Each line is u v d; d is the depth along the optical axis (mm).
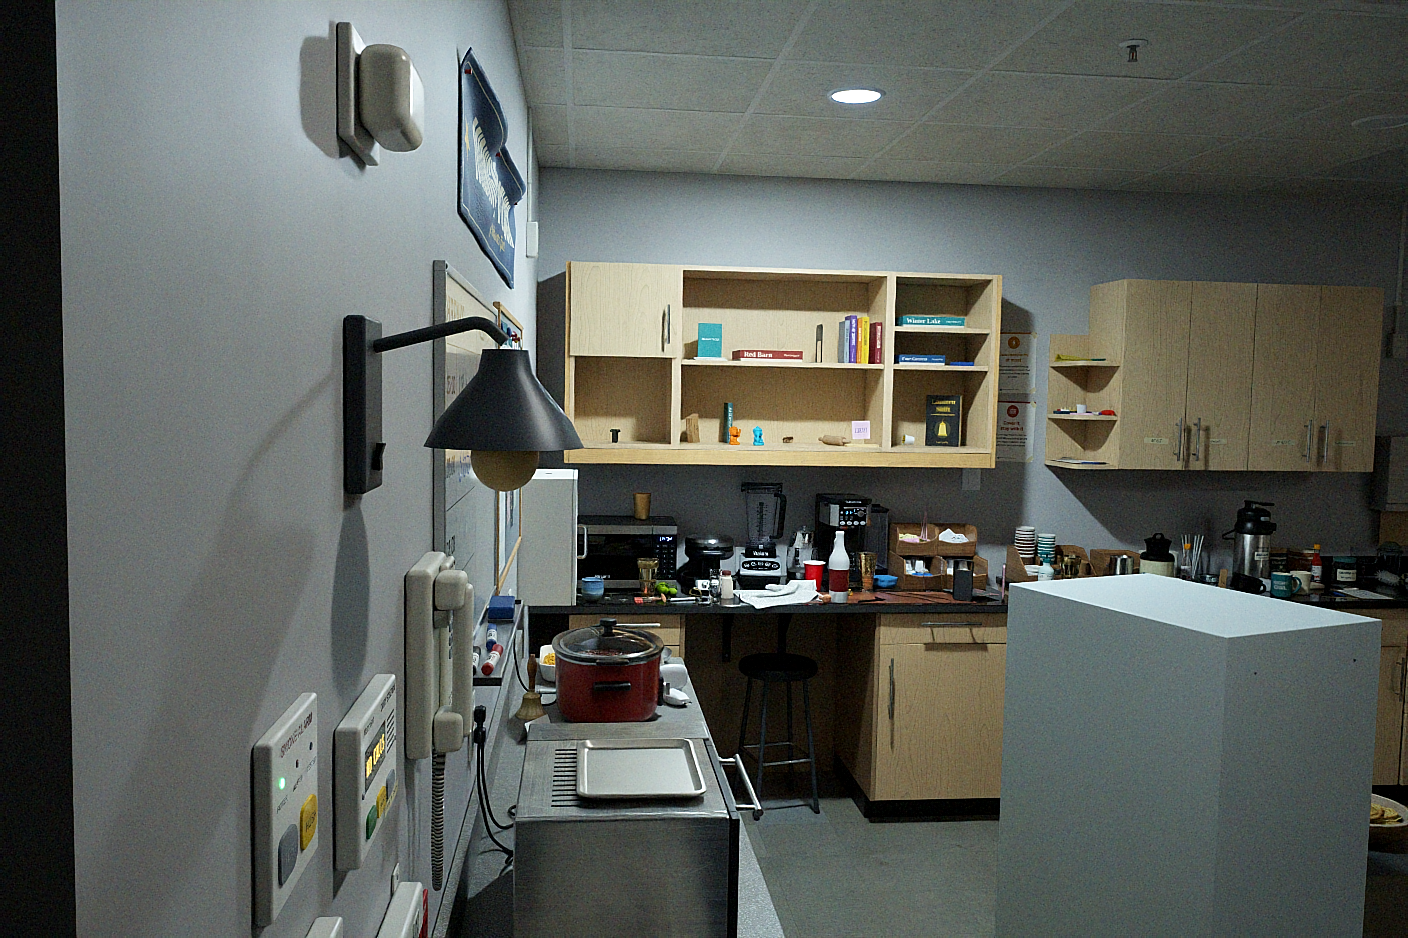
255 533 657
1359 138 3902
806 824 4355
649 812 1514
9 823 422
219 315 588
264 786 656
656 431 4785
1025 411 4968
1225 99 3434
